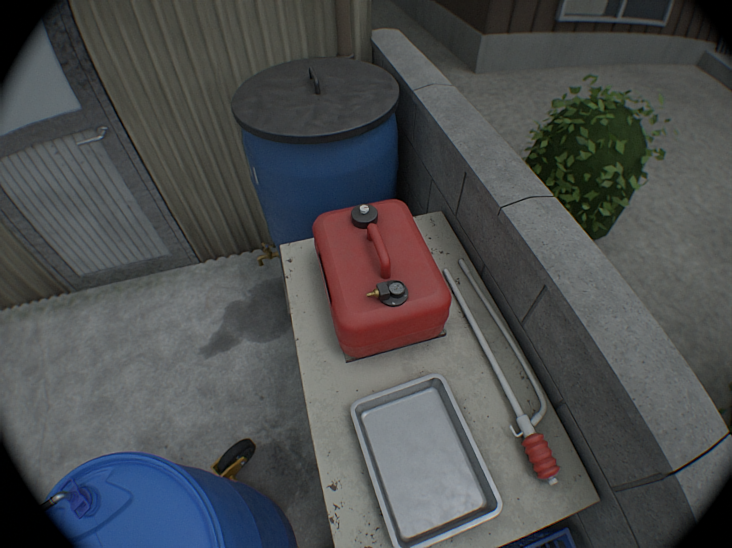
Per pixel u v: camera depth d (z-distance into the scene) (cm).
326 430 76.5
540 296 78.4
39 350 184.4
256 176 123.6
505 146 97.6
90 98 133.3
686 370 56.9
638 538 57.2
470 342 89.3
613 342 60.5
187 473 73.4
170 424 162.8
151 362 182.4
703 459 46.6
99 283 210.7
